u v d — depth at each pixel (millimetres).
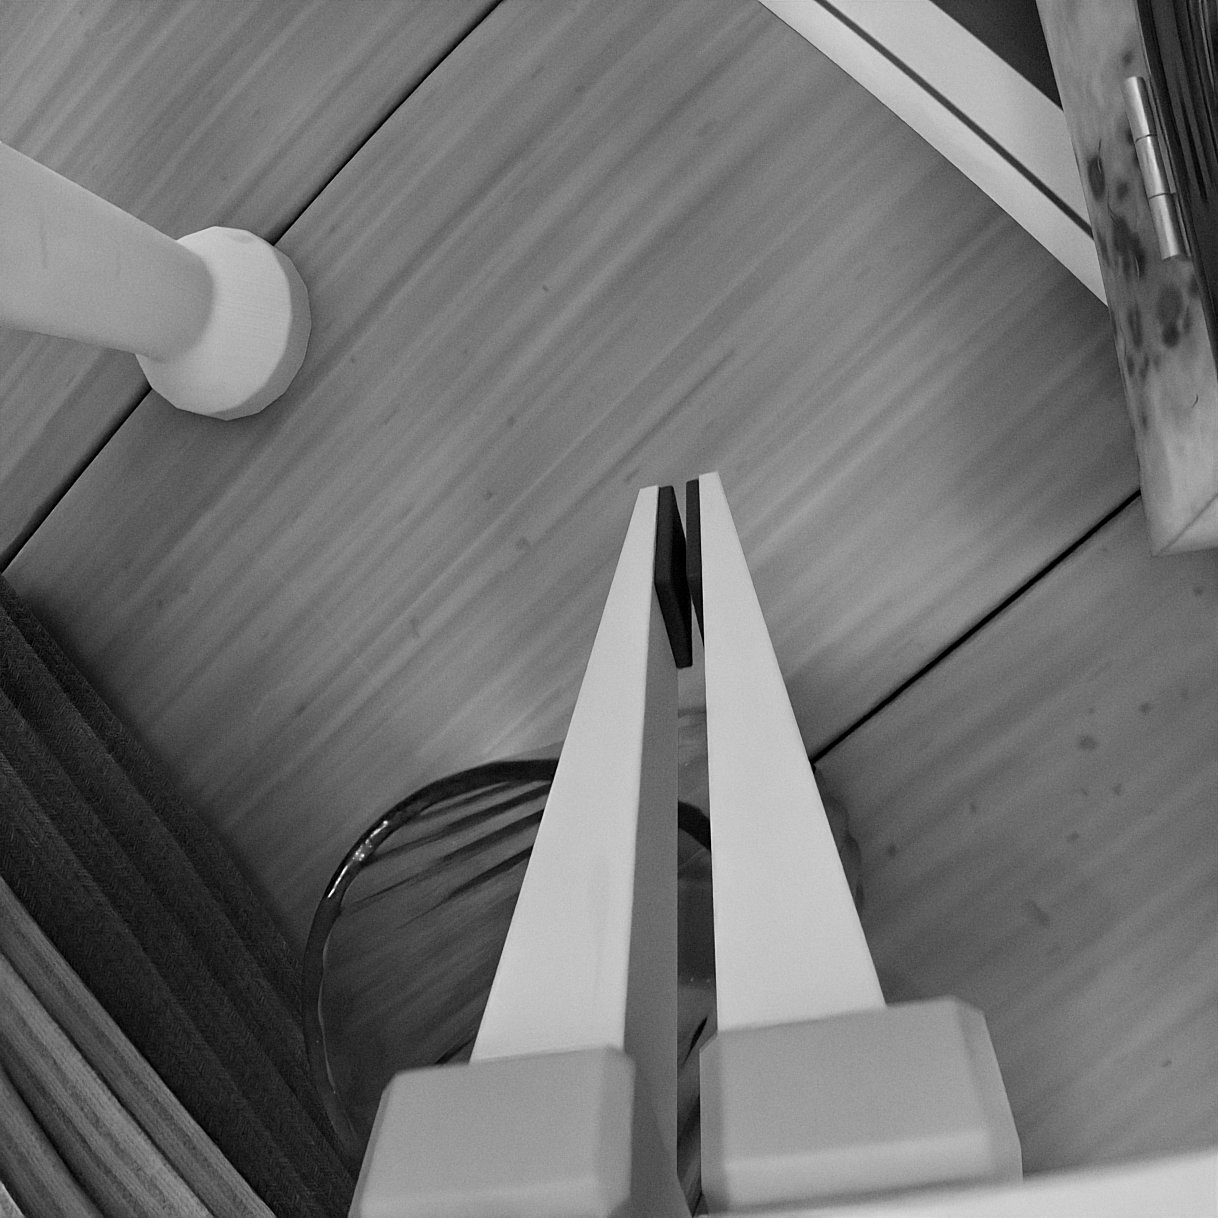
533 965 75
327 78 239
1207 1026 202
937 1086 56
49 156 263
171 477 258
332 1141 231
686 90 216
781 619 219
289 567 251
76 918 211
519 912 81
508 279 230
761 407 217
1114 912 205
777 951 70
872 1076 58
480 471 235
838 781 219
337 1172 218
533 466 232
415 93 233
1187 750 199
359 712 249
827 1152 55
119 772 245
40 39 262
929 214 205
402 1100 65
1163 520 156
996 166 200
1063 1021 209
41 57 262
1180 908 202
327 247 242
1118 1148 208
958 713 211
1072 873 207
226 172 248
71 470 267
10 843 214
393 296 238
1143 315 150
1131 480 199
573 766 96
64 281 184
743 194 215
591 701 106
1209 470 144
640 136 220
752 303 216
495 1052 69
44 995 191
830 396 213
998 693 208
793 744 90
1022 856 209
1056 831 207
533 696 236
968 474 207
